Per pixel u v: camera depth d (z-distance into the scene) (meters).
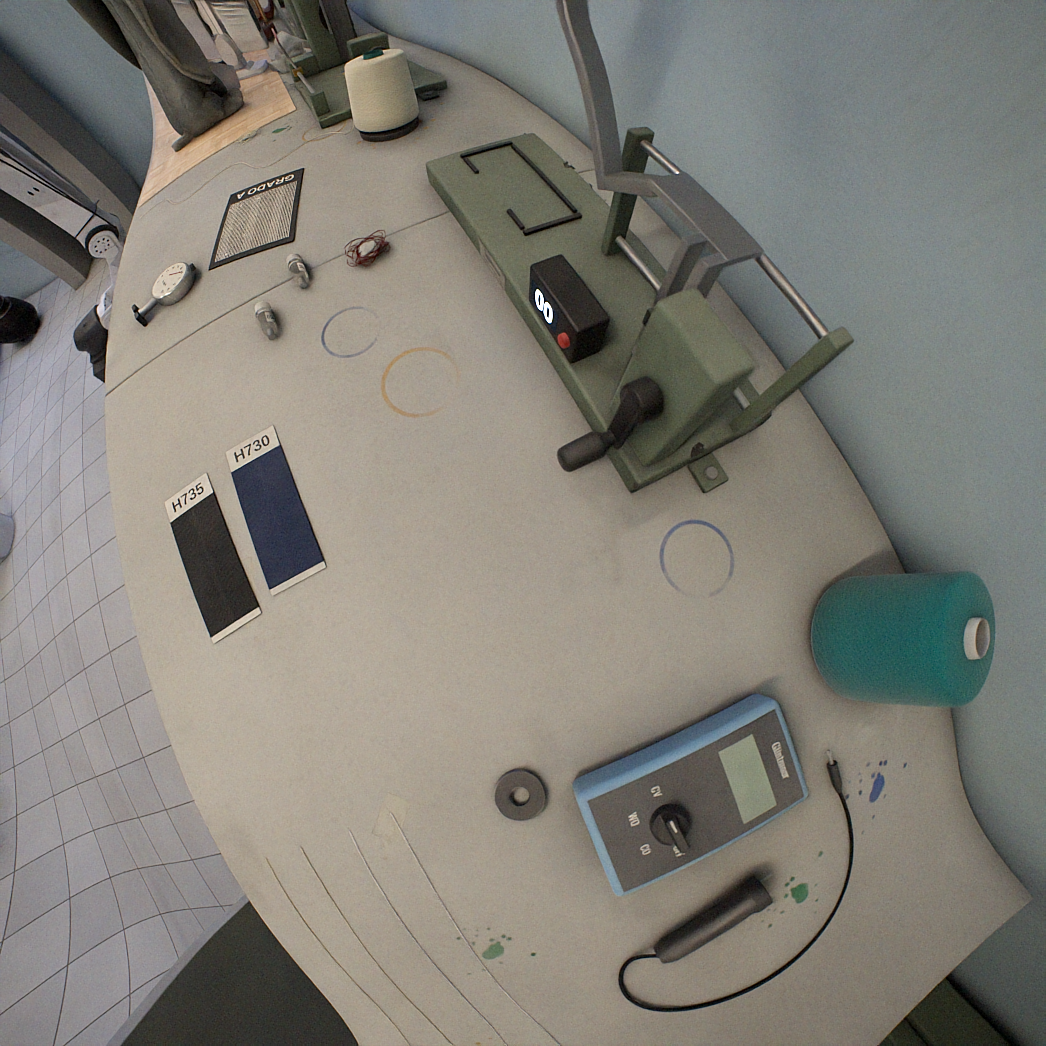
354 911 0.266
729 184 0.317
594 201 0.387
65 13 1.128
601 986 0.248
